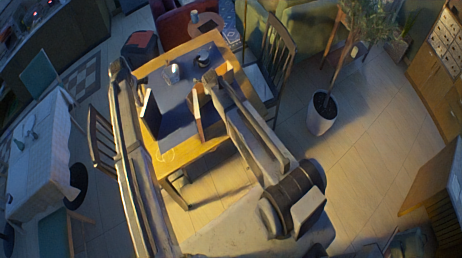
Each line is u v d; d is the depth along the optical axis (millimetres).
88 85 2224
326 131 1939
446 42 1445
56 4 1785
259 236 520
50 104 1158
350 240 1461
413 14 1950
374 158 1799
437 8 1572
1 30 1175
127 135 454
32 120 1086
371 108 2087
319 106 1736
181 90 1196
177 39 2049
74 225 1444
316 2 1662
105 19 2475
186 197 1651
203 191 1678
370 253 255
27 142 1000
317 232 519
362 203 1600
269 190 413
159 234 358
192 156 1014
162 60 1317
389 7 2376
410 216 1481
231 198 1655
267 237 467
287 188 399
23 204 795
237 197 1659
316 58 2407
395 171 1722
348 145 1869
